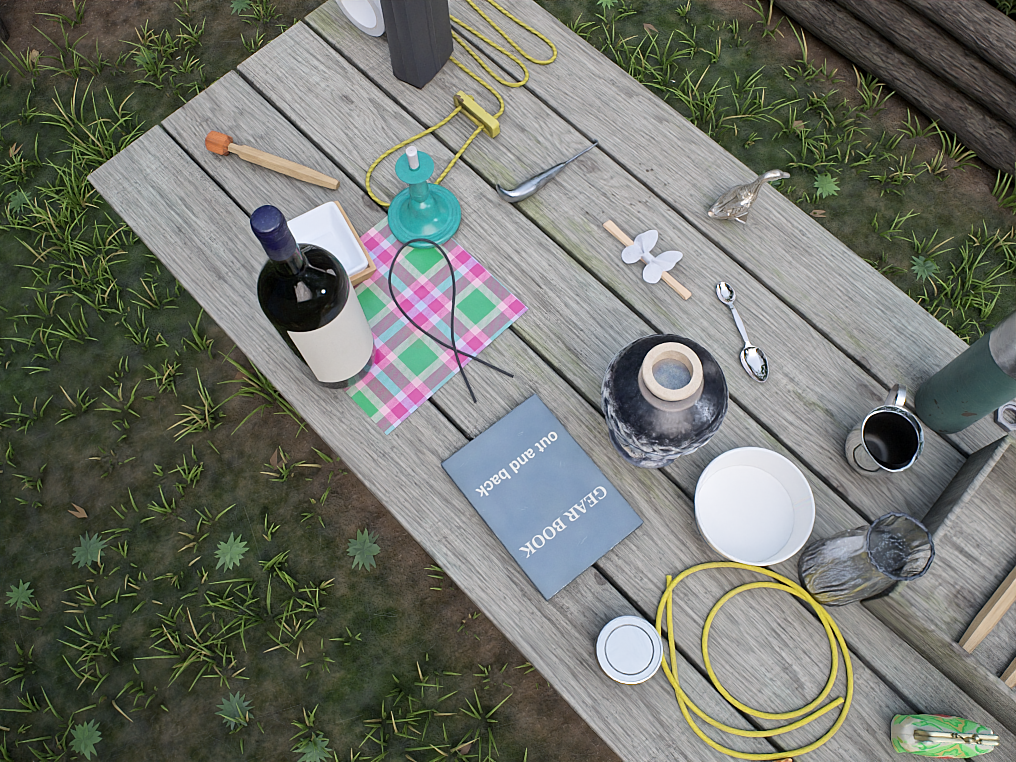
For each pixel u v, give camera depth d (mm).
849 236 1988
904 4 1936
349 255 1131
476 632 1699
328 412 1085
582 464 1040
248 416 1774
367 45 1287
